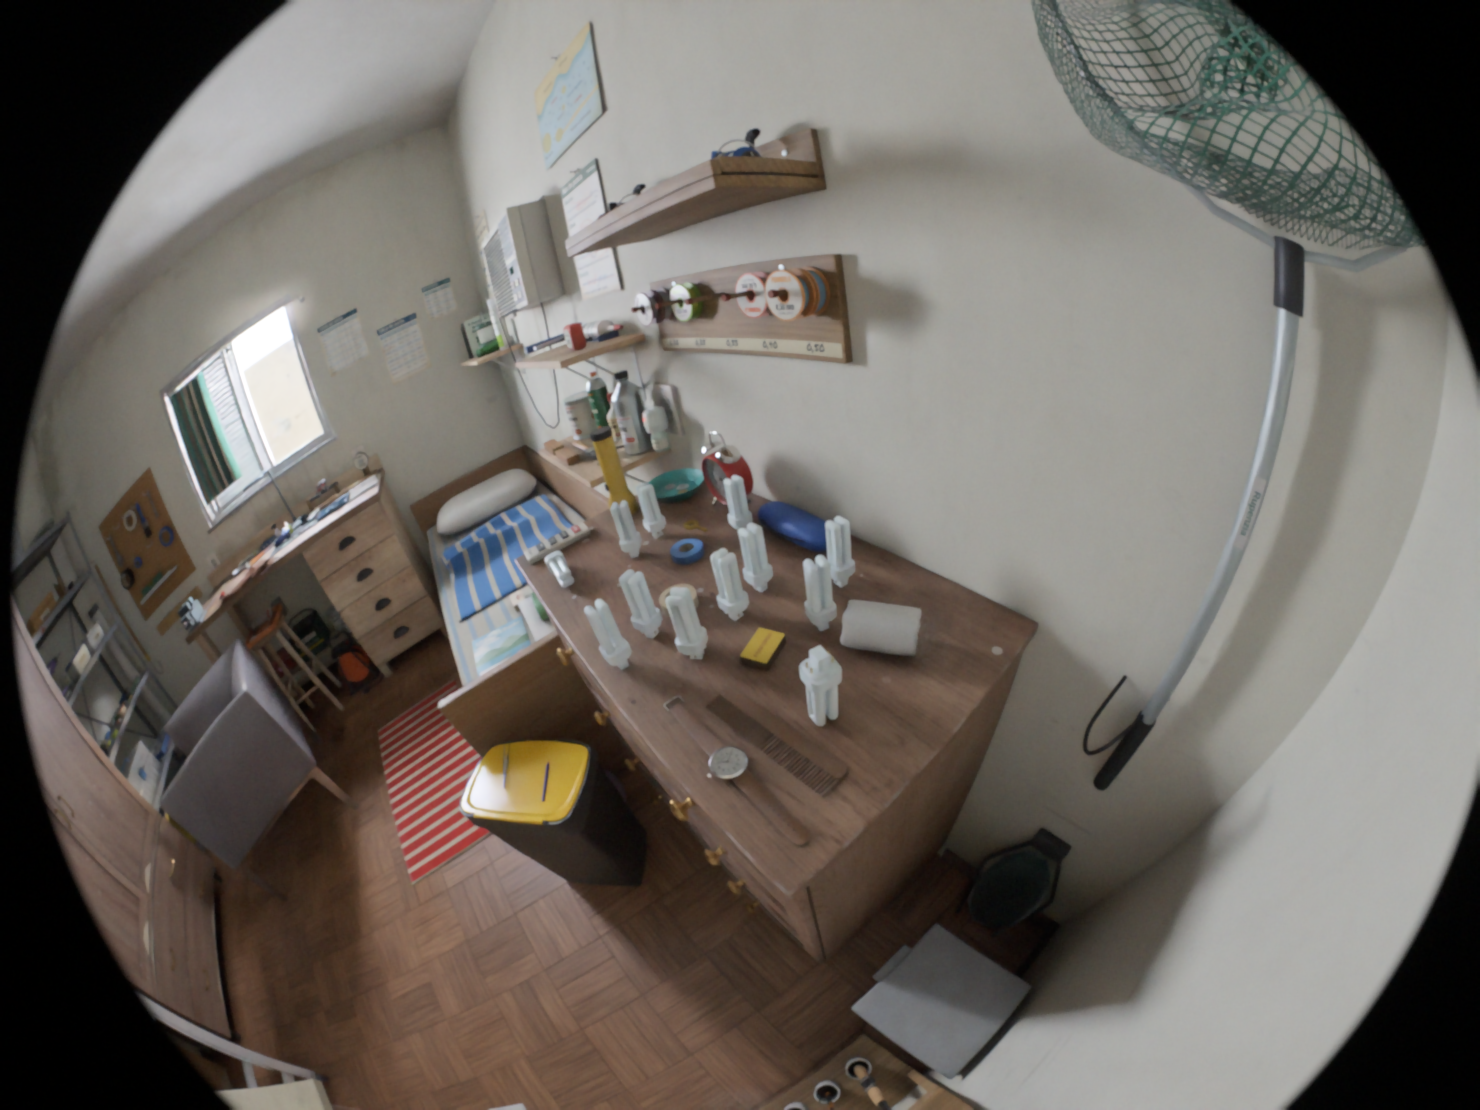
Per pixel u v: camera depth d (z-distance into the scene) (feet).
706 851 2.145
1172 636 1.282
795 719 1.638
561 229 3.201
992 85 0.740
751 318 2.163
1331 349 0.421
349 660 6.084
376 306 5.327
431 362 6.523
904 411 1.849
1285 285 0.423
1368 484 0.449
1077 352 1.153
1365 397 0.370
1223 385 0.798
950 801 2.358
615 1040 2.450
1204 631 1.065
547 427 6.454
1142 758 1.563
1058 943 2.200
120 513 2.337
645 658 1.988
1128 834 1.750
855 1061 2.090
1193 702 1.269
